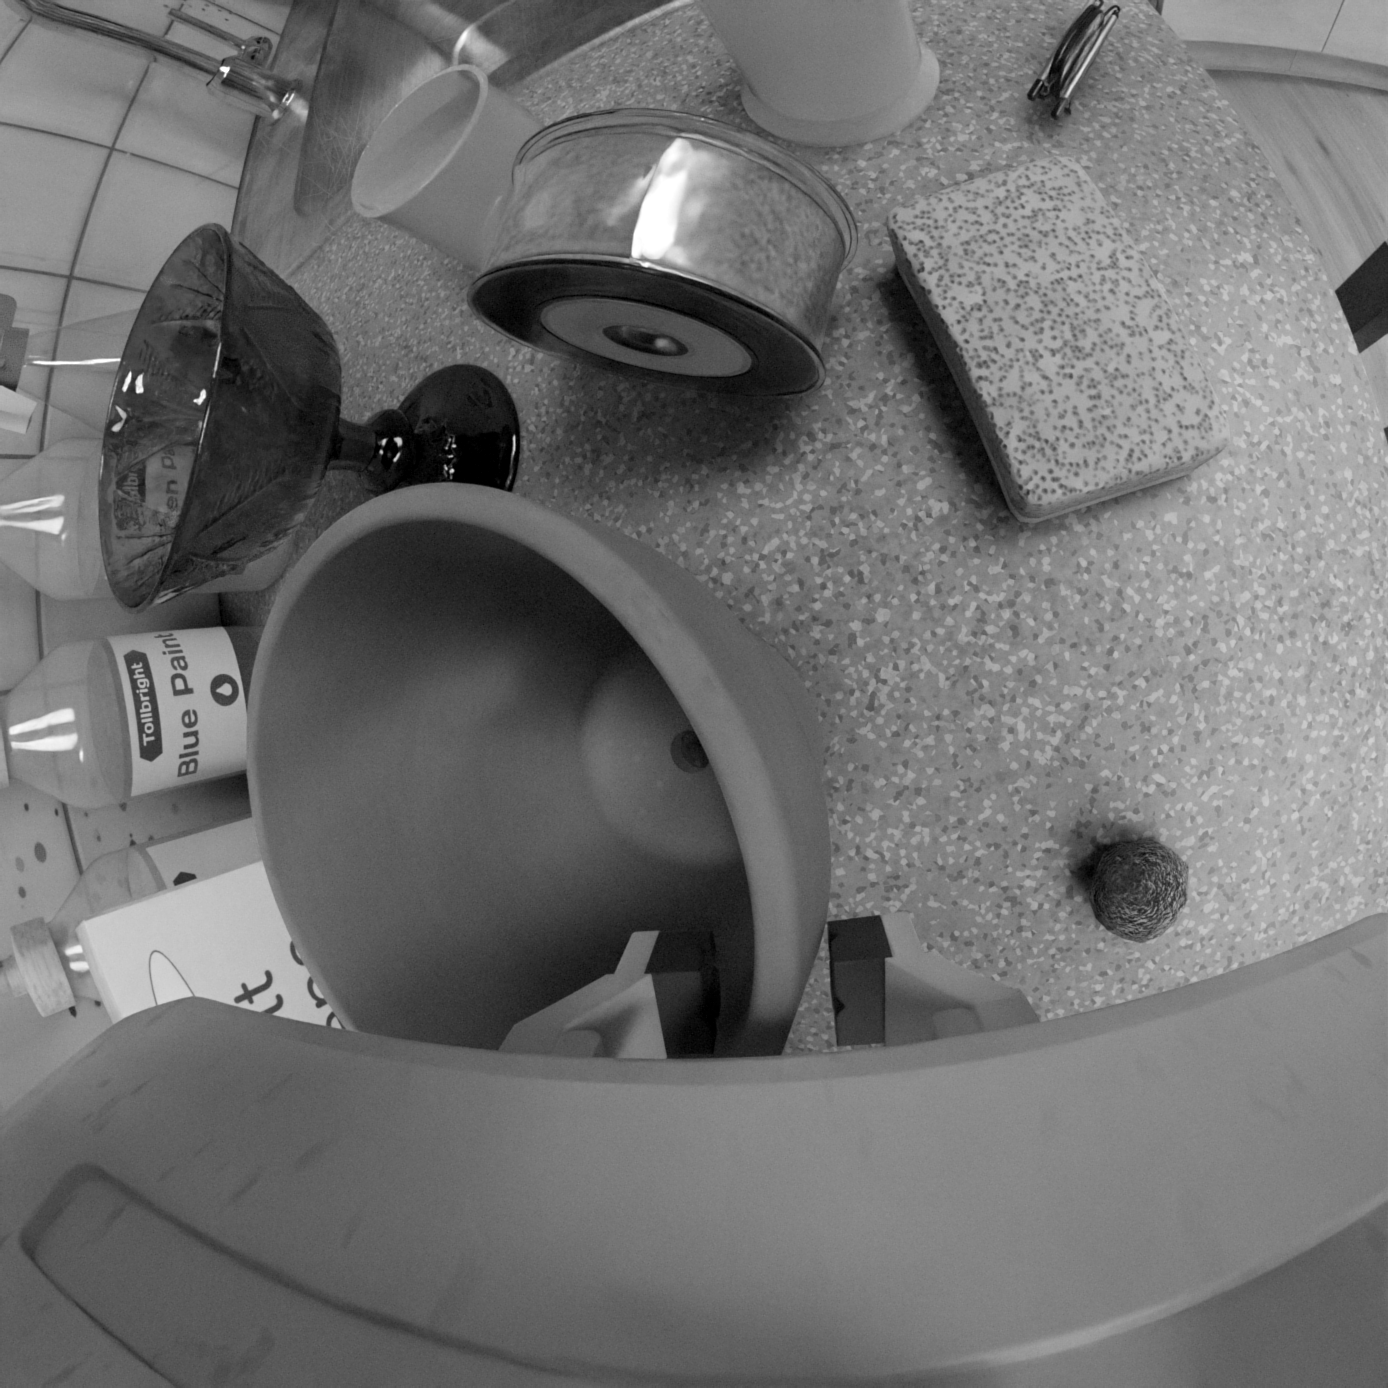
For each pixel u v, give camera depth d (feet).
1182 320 0.427
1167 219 0.403
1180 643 0.489
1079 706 0.542
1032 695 0.562
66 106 0.506
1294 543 0.417
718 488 0.669
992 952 0.606
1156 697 0.506
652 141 0.328
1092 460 0.423
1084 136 0.415
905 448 0.579
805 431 0.619
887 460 0.589
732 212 0.352
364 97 1.086
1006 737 0.578
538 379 0.747
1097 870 0.514
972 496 0.559
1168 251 0.414
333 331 0.926
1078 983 0.566
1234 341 0.406
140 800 0.959
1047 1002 0.583
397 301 0.846
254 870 0.643
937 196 0.428
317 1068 0.193
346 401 0.920
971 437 0.549
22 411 0.523
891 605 0.610
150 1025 0.205
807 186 0.371
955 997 0.244
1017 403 0.441
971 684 0.587
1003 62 0.423
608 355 0.579
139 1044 0.189
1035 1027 0.181
